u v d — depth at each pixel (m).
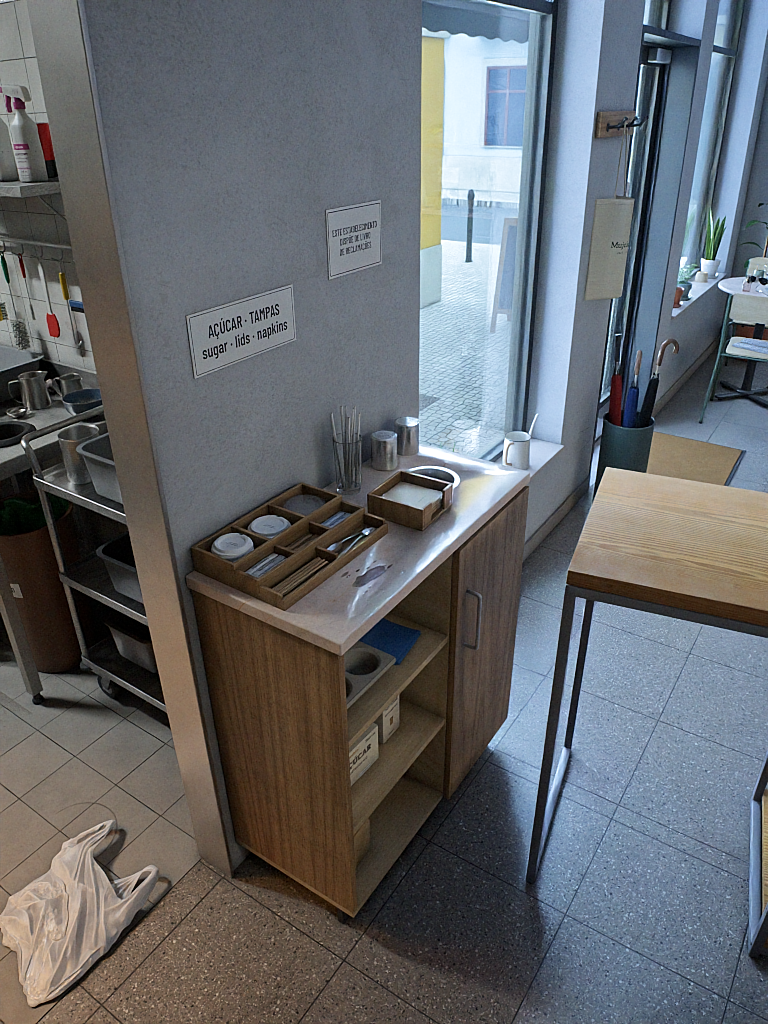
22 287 2.637
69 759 2.310
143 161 1.185
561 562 3.260
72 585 2.276
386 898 1.893
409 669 1.674
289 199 1.488
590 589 1.457
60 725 2.438
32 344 2.751
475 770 2.258
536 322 3.144
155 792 2.197
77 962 1.729
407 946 1.781
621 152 2.874
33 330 2.709
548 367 3.198
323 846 1.680
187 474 1.453
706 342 5.653
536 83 2.703
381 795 1.697
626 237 3.015
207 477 1.502
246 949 1.778
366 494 1.816
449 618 1.751
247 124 1.344
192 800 1.876
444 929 1.817
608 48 2.637
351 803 1.567
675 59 3.645
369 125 1.635
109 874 1.957
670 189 3.911
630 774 2.232
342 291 1.712
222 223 1.359
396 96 1.687
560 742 2.351
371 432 1.975
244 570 1.474
